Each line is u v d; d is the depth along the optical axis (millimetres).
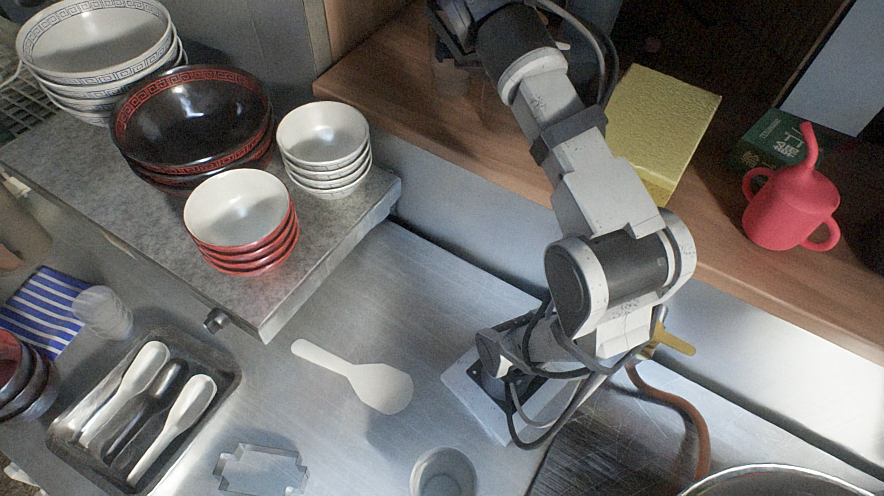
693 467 703
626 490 683
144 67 732
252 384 744
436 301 835
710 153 701
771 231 578
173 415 700
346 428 714
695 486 439
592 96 761
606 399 753
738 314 644
